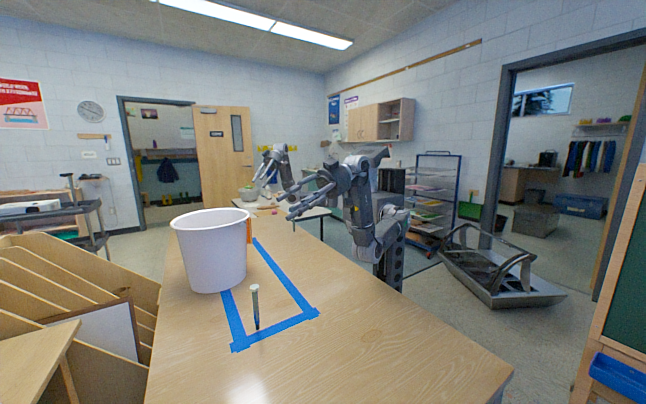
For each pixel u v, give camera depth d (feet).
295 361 1.871
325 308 2.485
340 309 2.467
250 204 8.351
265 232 4.766
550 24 6.477
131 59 11.008
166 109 17.757
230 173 13.597
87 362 2.898
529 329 5.432
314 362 1.860
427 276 7.706
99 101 10.676
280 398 1.595
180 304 2.579
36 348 2.284
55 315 2.958
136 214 12.113
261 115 14.611
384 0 8.290
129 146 11.465
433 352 1.937
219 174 13.435
